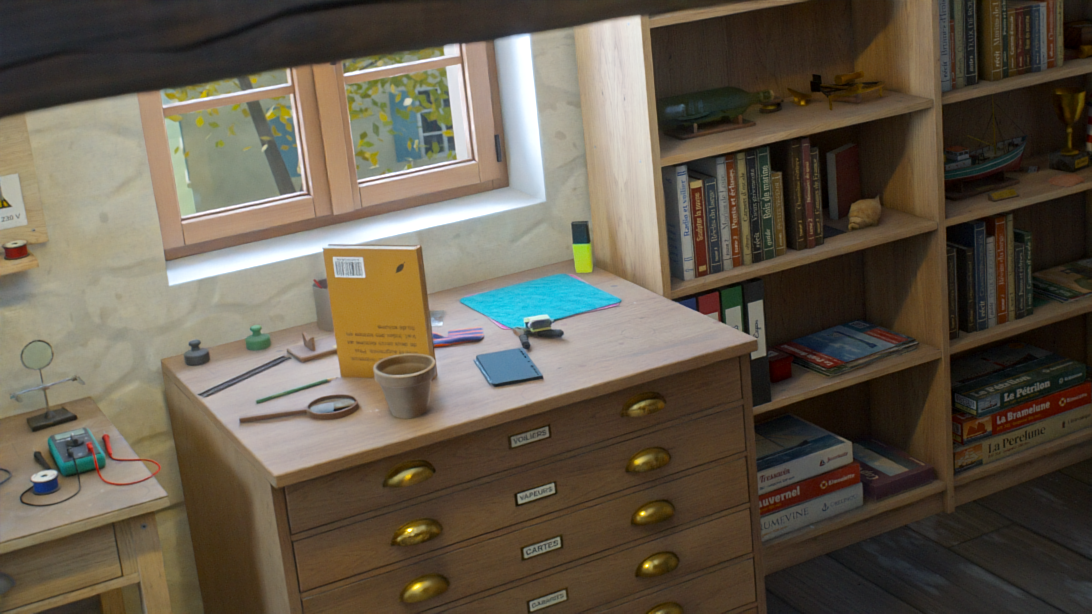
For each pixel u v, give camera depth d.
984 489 4.214
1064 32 4.298
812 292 4.170
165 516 3.480
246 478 2.930
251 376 3.230
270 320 3.507
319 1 1.188
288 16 1.178
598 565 3.151
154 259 3.356
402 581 2.950
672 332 3.258
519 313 3.445
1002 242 4.106
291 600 2.852
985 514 4.120
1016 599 3.707
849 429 4.323
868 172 4.131
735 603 3.335
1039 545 3.941
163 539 3.488
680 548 3.239
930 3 3.786
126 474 2.932
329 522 2.856
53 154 3.213
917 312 4.076
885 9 3.934
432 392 3.057
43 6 1.094
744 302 3.709
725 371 3.204
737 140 3.618
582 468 3.088
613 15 1.320
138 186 3.311
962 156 4.105
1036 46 4.021
